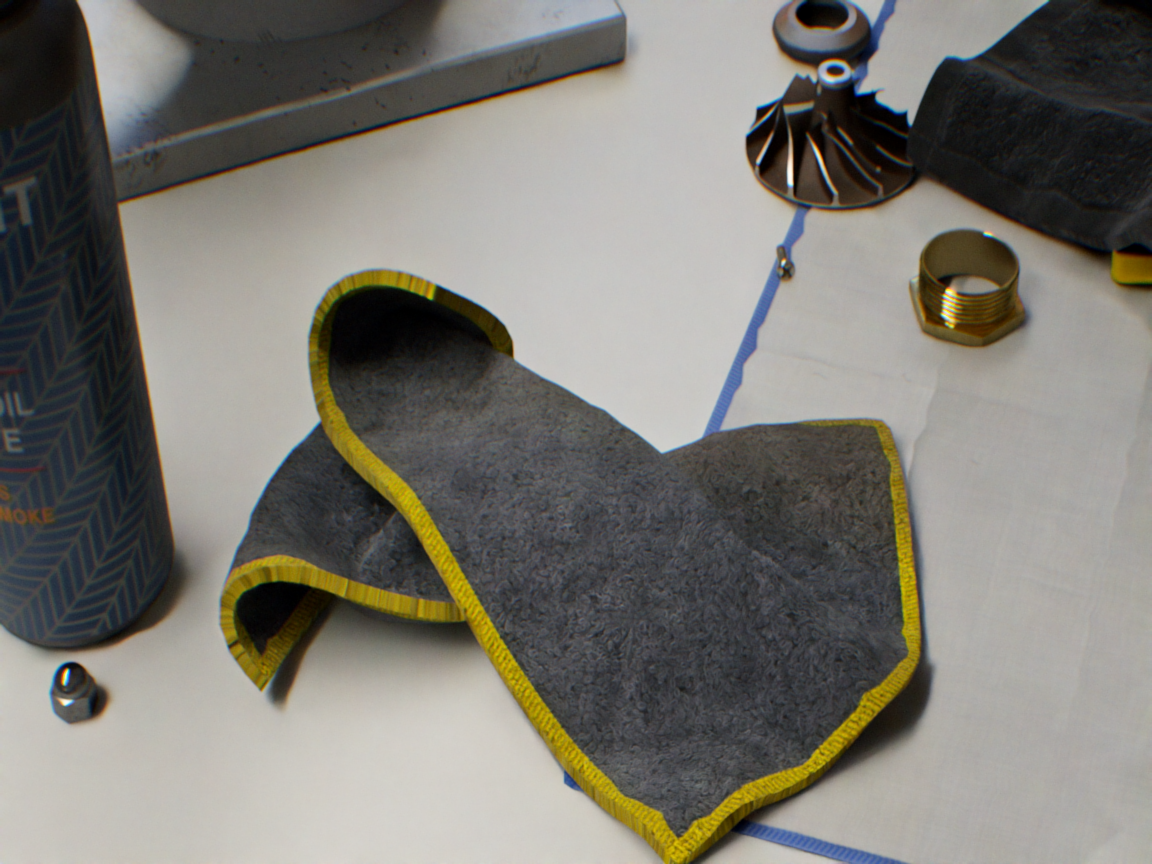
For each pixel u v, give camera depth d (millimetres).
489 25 791
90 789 597
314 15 781
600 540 615
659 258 736
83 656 627
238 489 668
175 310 720
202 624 634
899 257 736
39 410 575
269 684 620
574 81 799
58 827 589
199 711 614
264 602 624
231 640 607
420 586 634
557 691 602
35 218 543
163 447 680
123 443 598
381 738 608
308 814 592
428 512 617
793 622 595
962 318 704
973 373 700
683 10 828
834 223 747
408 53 780
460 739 608
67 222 551
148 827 589
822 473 654
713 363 703
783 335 711
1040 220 734
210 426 685
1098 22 792
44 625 619
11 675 622
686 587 604
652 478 620
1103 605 639
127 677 622
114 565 614
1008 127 747
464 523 616
